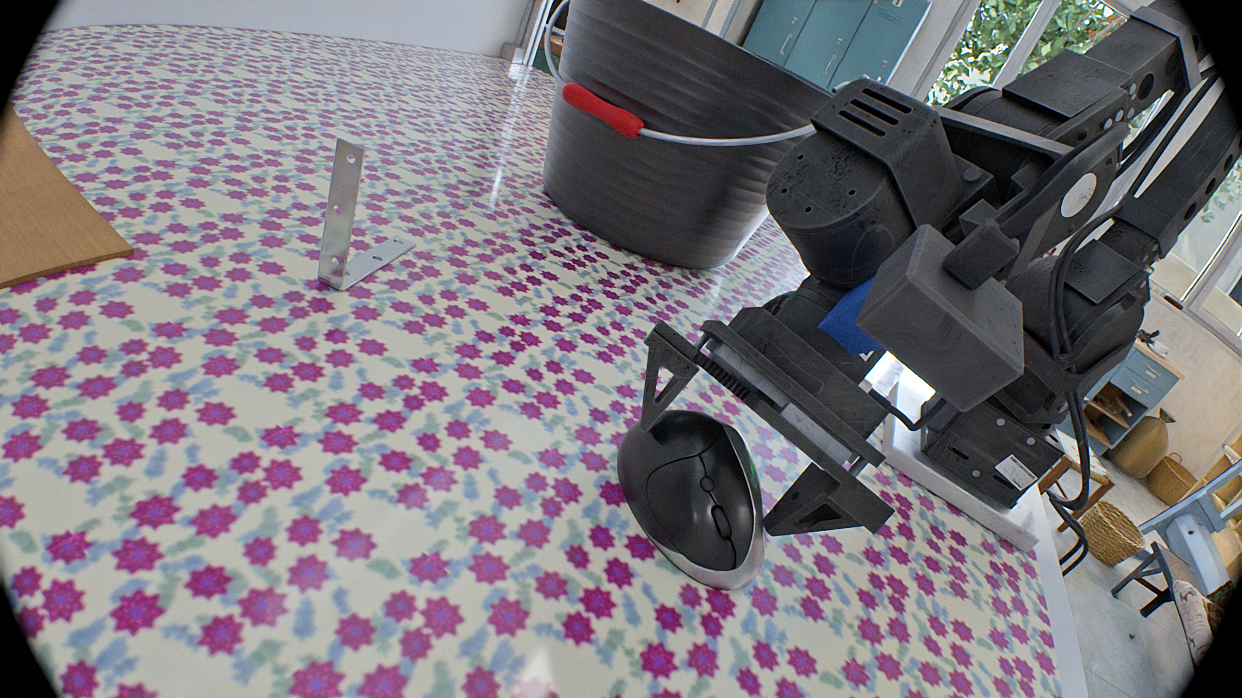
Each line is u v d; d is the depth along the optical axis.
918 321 0.153
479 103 0.891
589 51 0.534
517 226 0.562
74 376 0.237
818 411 0.271
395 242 0.447
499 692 0.209
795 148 0.263
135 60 0.549
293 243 0.393
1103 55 0.263
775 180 0.262
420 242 0.462
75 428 0.218
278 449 0.256
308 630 0.199
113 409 0.234
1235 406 3.211
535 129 0.887
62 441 0.211
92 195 0.344
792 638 0.282
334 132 0.581
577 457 0.331
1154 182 0.369
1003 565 0.407
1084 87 0.245
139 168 0.391
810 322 0.281
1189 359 3.290
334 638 0.201
